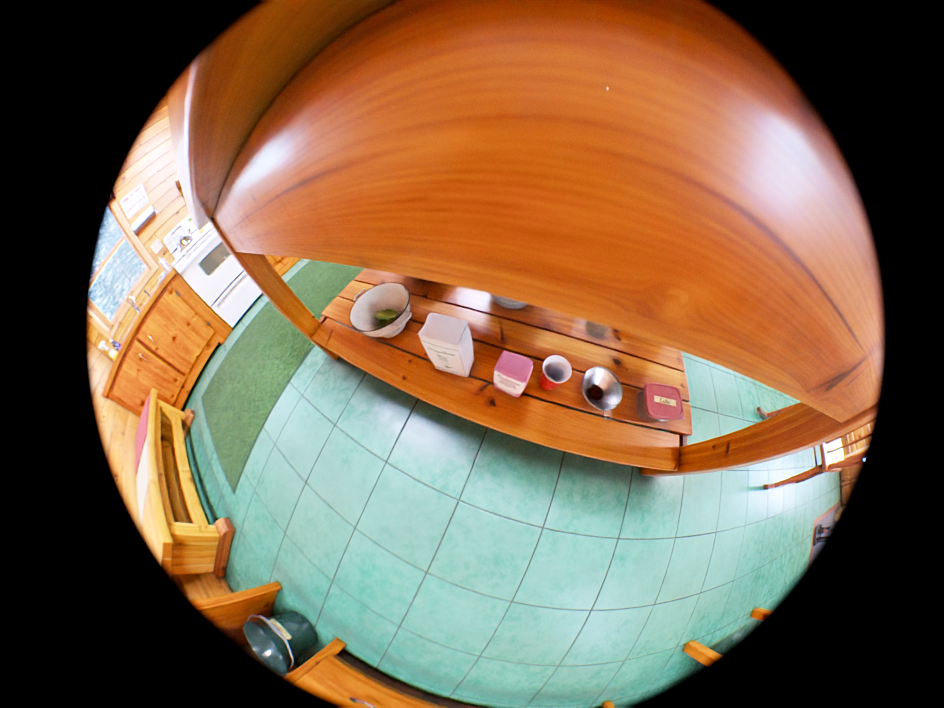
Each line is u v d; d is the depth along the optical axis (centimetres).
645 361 60.0
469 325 71.6
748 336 5.3
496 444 66.0
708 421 59.3
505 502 53.6
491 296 80.3
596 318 9.7
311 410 70.9
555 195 5.9
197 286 60.6
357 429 67.9
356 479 55.9
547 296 9.9
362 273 95.4
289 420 66.5
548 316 73.3
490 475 59.5
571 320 72.0
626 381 56.2
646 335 9.0
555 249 7.7
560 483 56.3
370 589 29.4
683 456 37.4
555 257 8.0
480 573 38.0
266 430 61.2
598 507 49.1
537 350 64.7
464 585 34.9
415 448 64.9
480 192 6.8
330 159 6.6
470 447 65.5
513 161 5.4
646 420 47.8
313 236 12.6
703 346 7.5
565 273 8.4
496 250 8.8
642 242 5.8
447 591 33.1
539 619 24.4
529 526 48.0
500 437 67.5
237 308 106.0
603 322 9.7
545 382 51.8
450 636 19.9
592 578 32.5
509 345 66.1
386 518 48.5
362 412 72.4
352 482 55.0
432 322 47.3
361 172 7.1
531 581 35.2
